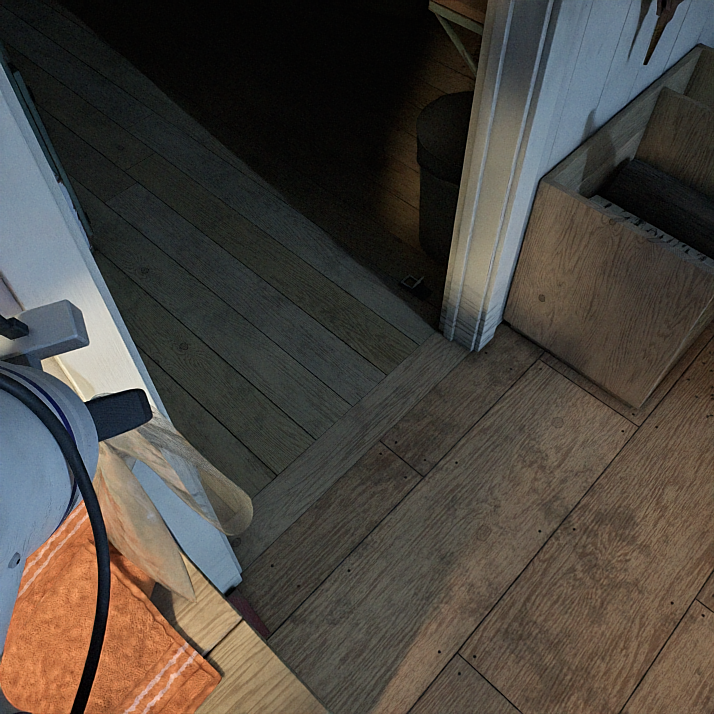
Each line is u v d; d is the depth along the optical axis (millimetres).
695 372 1920
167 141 2502
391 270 2142
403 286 2097
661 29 1441
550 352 1950
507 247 1631
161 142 2499
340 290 2098
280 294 2092
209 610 743
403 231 2237
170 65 2769
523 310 1902
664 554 1632
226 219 2274
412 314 2044
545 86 1268
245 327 2022
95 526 315
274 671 708
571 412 1851
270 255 2182
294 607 1570
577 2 1169
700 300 1458
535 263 1750
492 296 1764
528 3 1158
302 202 2317
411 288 2074
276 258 2174
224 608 744
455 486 1734
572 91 1420
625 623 1544
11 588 266
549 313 1832
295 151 2465
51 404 319
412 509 1700
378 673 1490
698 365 1933
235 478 1751
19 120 577
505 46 1239
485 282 1715
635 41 1521
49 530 305
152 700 689
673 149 1864
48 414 294
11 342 401
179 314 2051
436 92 2654
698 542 1647
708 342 1993
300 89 2672
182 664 709
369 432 1822
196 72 2741
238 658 715
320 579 1605
